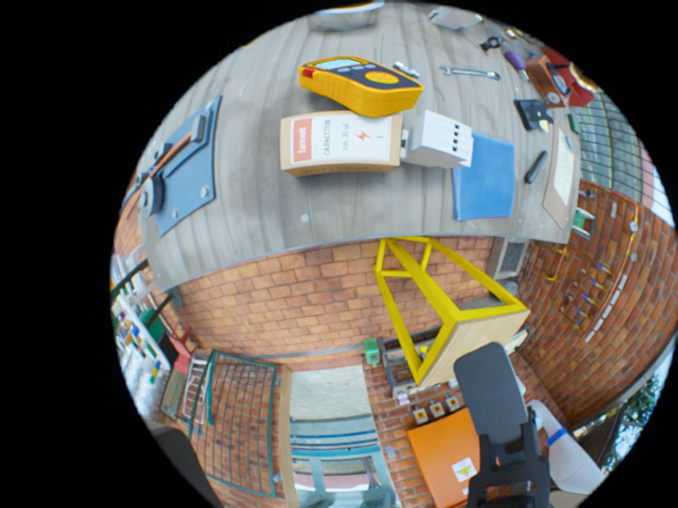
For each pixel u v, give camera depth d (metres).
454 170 0.179
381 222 0.202
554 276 1.087
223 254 0.145
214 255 0.137
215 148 0.060
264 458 0.551
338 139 0.094
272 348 1.376
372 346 1.577
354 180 0.163
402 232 0.218
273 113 0.075
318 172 0.137
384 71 0.055
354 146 0.102
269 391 1.209
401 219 0.207
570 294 0.961
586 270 0.758
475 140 0.153
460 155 0.105
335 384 2.070
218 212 0.113
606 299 0.523
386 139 0.105
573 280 0.918
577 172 0.216
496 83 0.082
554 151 0.170
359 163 0.114
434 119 0.082
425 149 0.105
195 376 0.858
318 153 0.097
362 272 1.231
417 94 0.072
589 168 1.102
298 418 2.860
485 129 0.147
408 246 1.219
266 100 0.057
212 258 0.138
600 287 0.583
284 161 0.091
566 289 1.006
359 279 1.255
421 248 1.258
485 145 0.159
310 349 1.529
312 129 0.081
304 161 0.097
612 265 0.466
